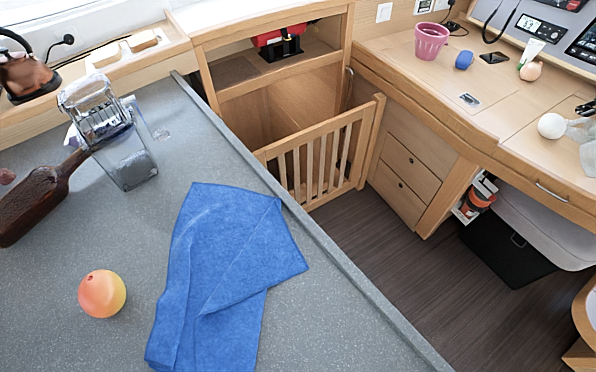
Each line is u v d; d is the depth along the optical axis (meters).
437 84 1.004
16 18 1.272
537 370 1.058
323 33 1.248
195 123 0.701
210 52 1.190
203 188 0.578
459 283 1.321
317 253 0.491
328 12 1.003
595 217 0.711
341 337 0.408
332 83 1.395
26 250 0.502
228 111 2.194
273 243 0.494
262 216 0.535
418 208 1.330
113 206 0.562
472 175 0.954
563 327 1.149
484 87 0.997
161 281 0.467
